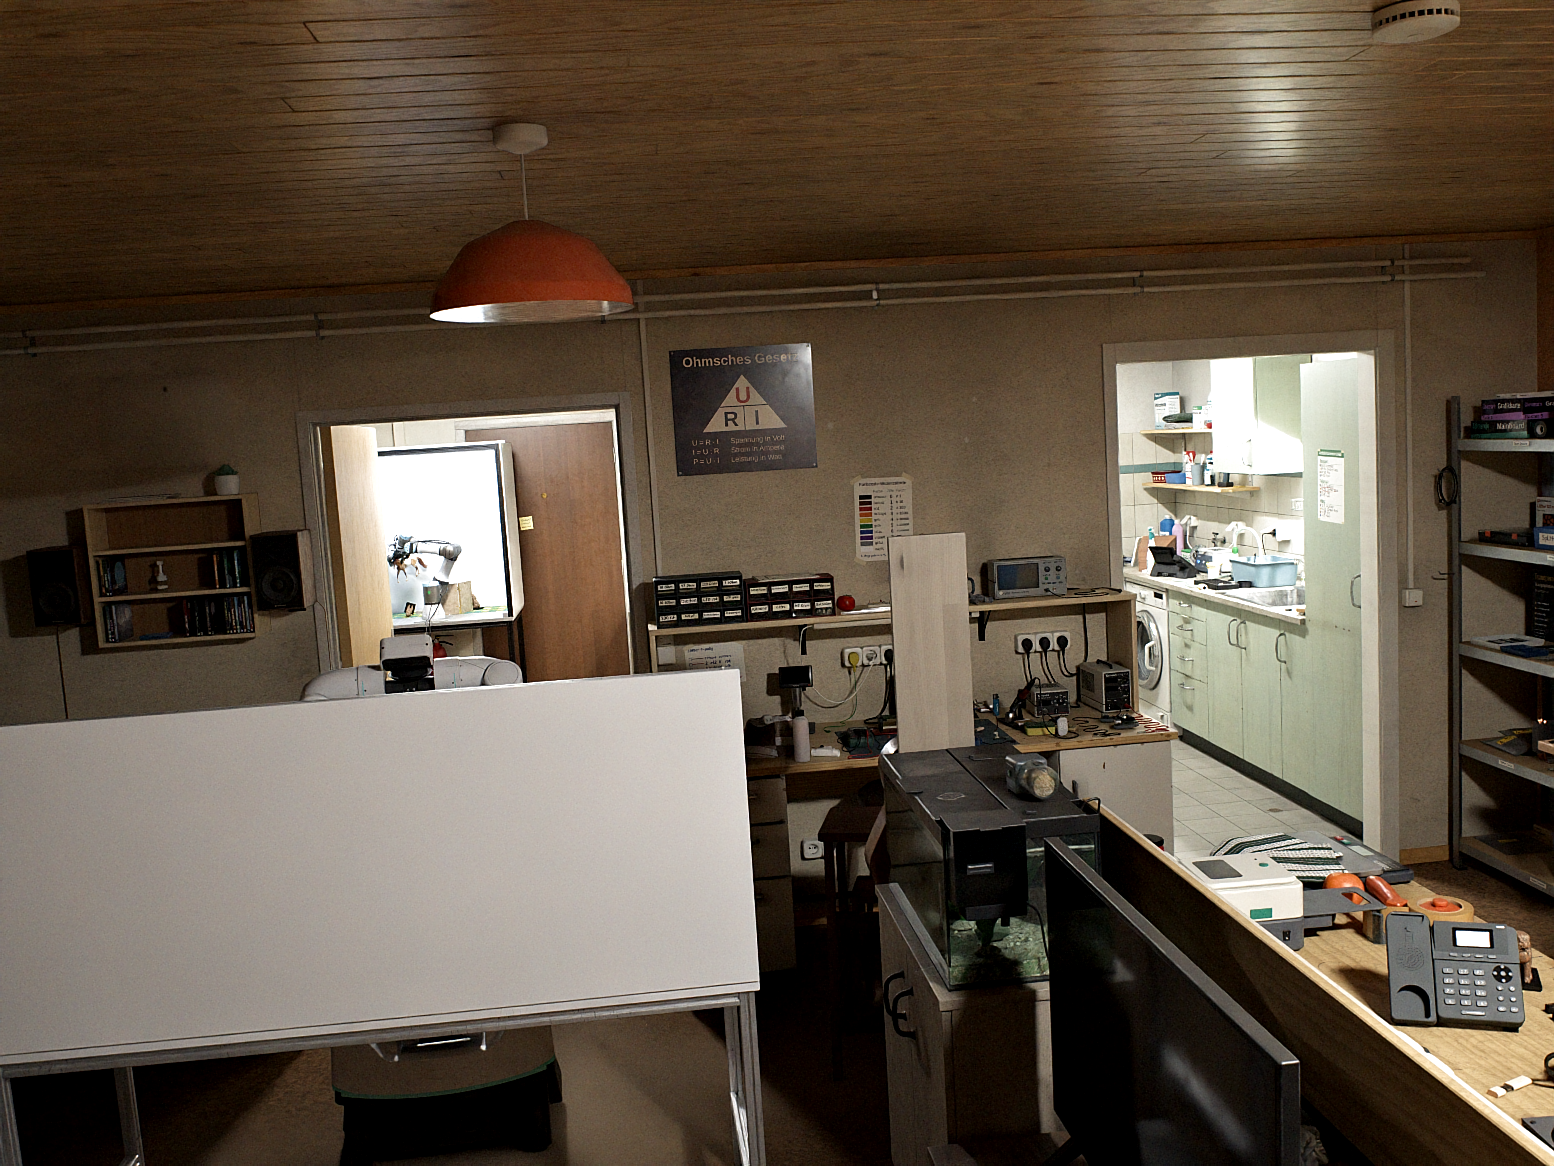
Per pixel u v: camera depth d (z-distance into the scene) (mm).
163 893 2505
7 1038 2498
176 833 2496
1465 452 5082
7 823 2459
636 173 2990
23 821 2462
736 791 2611
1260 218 4293
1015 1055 2531
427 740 2533
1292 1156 1542
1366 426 5095
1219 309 4926
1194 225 4378
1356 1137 1777
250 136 2409
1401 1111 1661
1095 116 2684
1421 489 5079
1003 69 2279
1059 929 2356
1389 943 2111
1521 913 4647
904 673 3117
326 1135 3633
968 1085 2528
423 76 2103
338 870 2538
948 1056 2519
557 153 2728
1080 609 4987
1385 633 5109
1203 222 4319
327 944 2550
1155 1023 1916
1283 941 2356
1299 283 4887
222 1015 2540
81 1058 2533
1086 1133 2278
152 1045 2537
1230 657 6619
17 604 4594
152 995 2521
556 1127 3610
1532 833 5115
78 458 4566
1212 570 7328
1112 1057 2115
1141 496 8598
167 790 2486
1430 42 2245
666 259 4447
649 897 2613
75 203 2889
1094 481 4943
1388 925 2126
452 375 4668
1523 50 2327
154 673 4665
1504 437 4753
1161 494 8611
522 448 8189
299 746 2506
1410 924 2122
